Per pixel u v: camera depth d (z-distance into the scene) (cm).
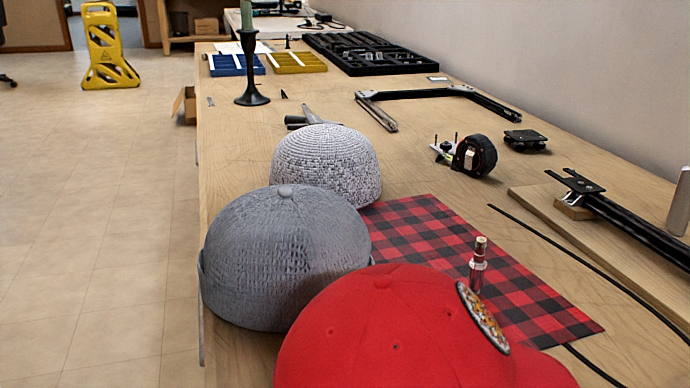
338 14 295.0
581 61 109.2
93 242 240.5
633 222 65.1
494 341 37.1
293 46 212.6
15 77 550.0
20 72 572.6
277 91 143.8
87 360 171.3
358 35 219.2
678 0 85.8
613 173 91.8
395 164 94.9
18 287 208.0
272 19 297.0
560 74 116.1
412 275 39.2
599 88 105.0
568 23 111.9
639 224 64.5
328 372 35.1
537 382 41.0
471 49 153.3
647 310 56.5
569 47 112.3
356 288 38.5
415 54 181.3
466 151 89.2
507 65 136.0
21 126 397.6
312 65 165.4
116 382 162.7
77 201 279.7
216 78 158.0
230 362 48.8
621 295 58.9
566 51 113.4
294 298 51.1
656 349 50.9
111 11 480.2
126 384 162.0
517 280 61.2
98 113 430.9
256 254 51.2
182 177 310.4
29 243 239.3
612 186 86.6
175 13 708.2
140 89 506.6
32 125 400.1
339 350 35.3
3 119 413.7
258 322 52.1
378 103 133.2
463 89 137.5
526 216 76.5
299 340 38.3
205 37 670.1
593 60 105.8
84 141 367.5
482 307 39.3
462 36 157.8
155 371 167.1
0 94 485.0
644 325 54.2
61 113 430.1
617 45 99.3
